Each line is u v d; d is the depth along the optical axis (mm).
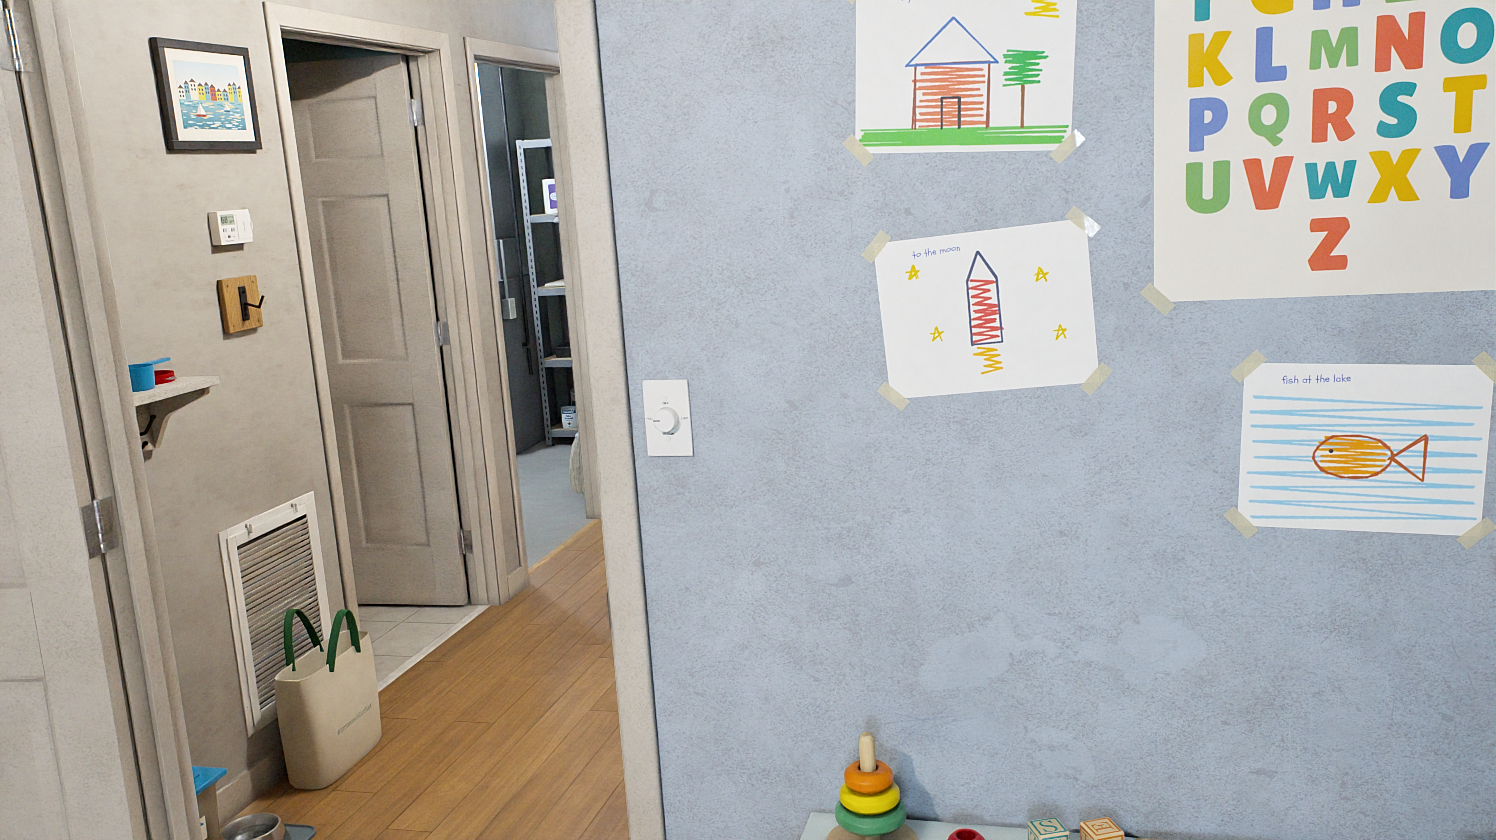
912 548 1781
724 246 1763
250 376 3390
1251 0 1531
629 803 1976
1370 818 1693
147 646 2223
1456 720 1639
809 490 1803
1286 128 1549
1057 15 1590
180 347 3136
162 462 3071
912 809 1862
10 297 2025
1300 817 1716
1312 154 1548
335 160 4514
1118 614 1724
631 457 1853
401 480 4716
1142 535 1694
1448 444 1575
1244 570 1669
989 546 1751
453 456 4790
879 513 1783
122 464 2171
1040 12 1595
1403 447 1588
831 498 1797
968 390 1714
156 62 3063
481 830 3131
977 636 1782
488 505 4697
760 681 1884
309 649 3665
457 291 4553
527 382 7530
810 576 1829
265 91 3471
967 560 1764
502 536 4771
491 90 7201
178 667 3118
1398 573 1621
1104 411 1674
